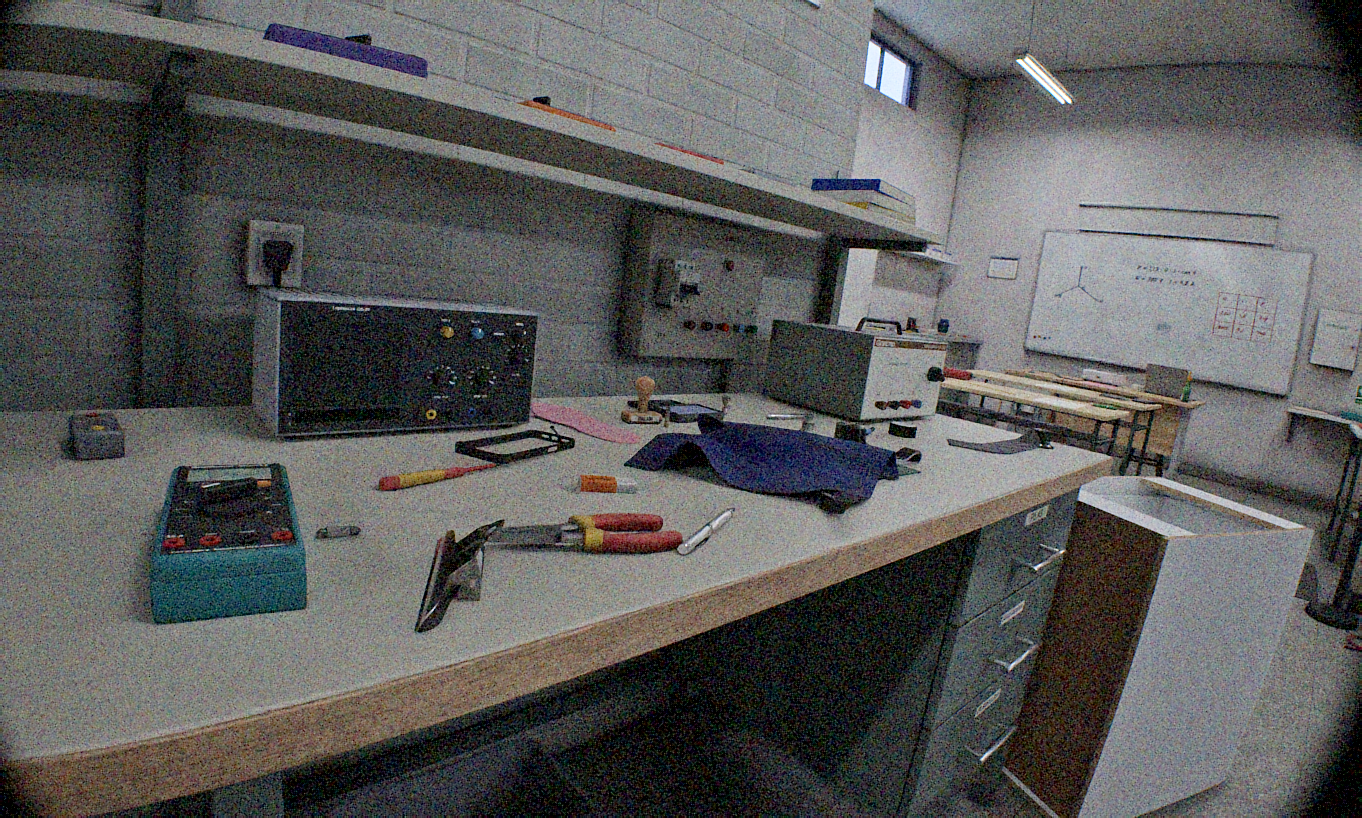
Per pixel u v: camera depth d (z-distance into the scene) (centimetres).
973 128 719.7
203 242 84.8
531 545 54.6
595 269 127.9
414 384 81.5
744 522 66.5
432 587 43.6
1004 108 692.2
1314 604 268.8
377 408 79.0
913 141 663.7
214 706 30.0
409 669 35.9
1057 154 653.9
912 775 103.6
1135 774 135.5
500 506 62.6
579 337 128.8
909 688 104.0
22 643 30.7
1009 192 693.7
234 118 83.9
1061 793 139.0
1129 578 130.1
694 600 49.8
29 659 29.7
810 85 157.5
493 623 42.0
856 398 130.5
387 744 118.8
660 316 131.4
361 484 63.6
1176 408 448.3
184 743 27.9
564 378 128.4
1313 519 452.4
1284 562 137.6
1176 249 574.8
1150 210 587.6
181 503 42.7
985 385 361.0
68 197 73.1
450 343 83.5
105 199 76.0
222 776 29.3
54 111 69.7
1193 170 560.9
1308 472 499.6
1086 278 637.4
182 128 76.3
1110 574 134.5
